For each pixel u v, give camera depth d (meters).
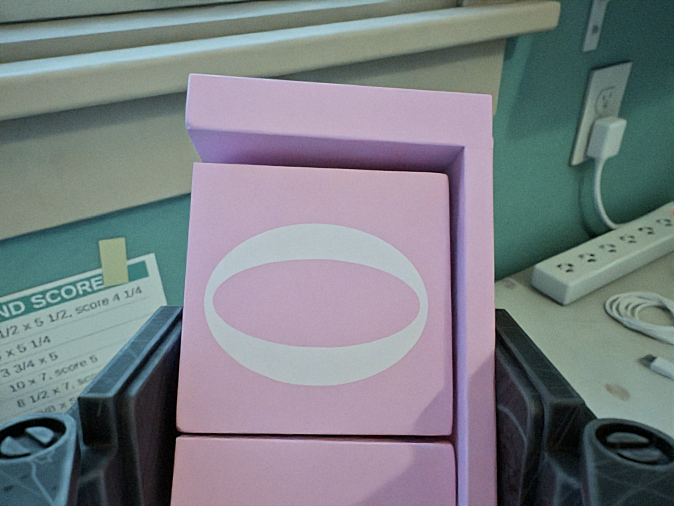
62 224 0.355
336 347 0.095
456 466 0.095
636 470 0.064
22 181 0.329
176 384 0.098
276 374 0.094
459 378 0.095
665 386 0.507
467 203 0.098
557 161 0.644
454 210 0.104
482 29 0.433
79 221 0.374
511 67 0.529
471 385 0.092
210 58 0.329
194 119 0.097
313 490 0.091
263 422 0.092
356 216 0.100
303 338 0.095
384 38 0.388
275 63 0.353
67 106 0.300
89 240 0.384
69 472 0.063
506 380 0.087
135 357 0.086
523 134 0.587
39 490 0.060
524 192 0.638
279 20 0.383
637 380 0.514
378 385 0.095
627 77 0.632
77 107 0.304
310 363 0.095
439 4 0.450
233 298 0.096
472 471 0.090
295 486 0.091
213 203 0.098
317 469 0.092
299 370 0.094
